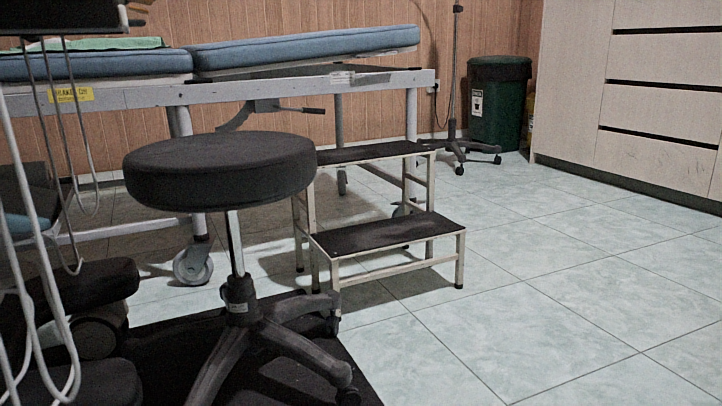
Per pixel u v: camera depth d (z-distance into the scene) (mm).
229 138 978
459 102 3311
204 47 1313
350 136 3046
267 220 2048
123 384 727
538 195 2262
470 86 3088
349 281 1273
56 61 1173
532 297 1387
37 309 986
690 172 1982
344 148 1507
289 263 1645
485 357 1135
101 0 629
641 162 2174
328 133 2979
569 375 1067
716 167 1887
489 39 3262
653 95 2073
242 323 1006
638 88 2131
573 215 2001
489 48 3283
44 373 610
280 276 1556
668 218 1939
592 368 1087
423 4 2990
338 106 2238
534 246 1720
